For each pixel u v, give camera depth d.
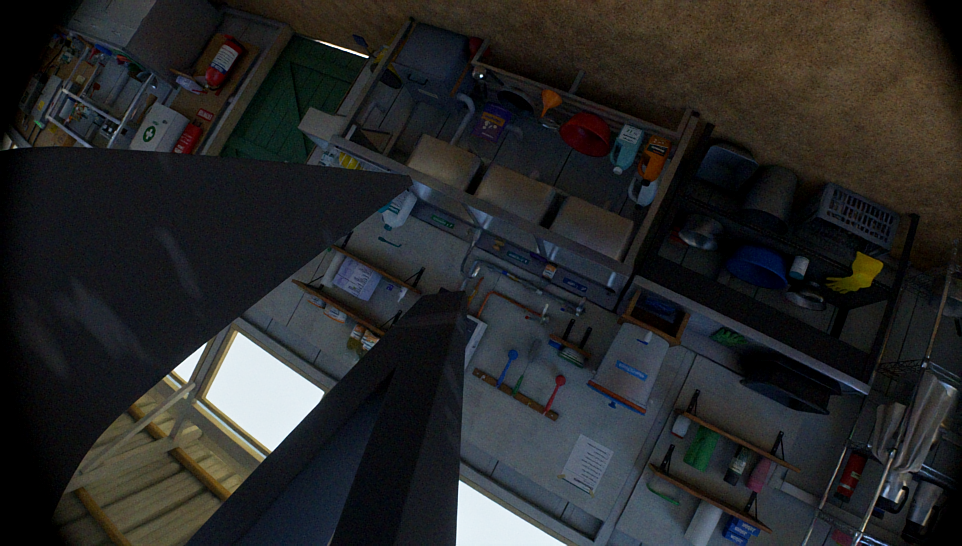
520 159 2.877
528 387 2.504
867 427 2.176
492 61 2.620
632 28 1.829
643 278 2.043
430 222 2.831
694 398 2.327
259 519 0.059
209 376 2.923
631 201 2.684
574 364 2.333
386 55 2.537
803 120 1.784
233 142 3.434
